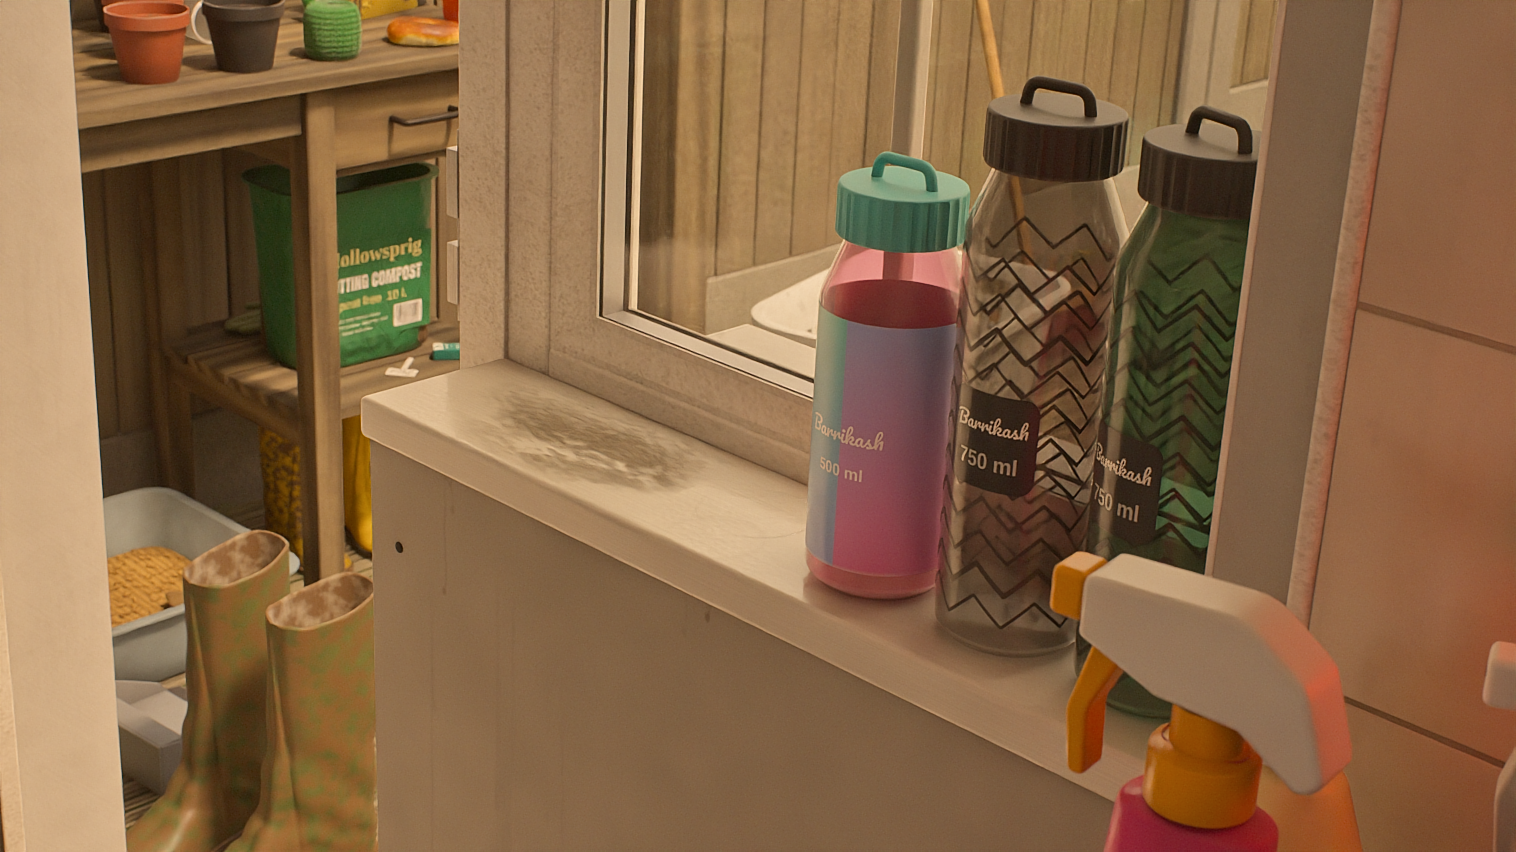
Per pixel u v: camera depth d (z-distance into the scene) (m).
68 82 2.075
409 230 3.293
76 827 2.325
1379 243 0.818
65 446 2.185
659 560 1.137
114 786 2.345
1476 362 0.801
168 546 3.386
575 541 1.193
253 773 2.655
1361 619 0.861
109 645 2.289
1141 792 0.711
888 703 1.053
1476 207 0.788
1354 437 0.844
